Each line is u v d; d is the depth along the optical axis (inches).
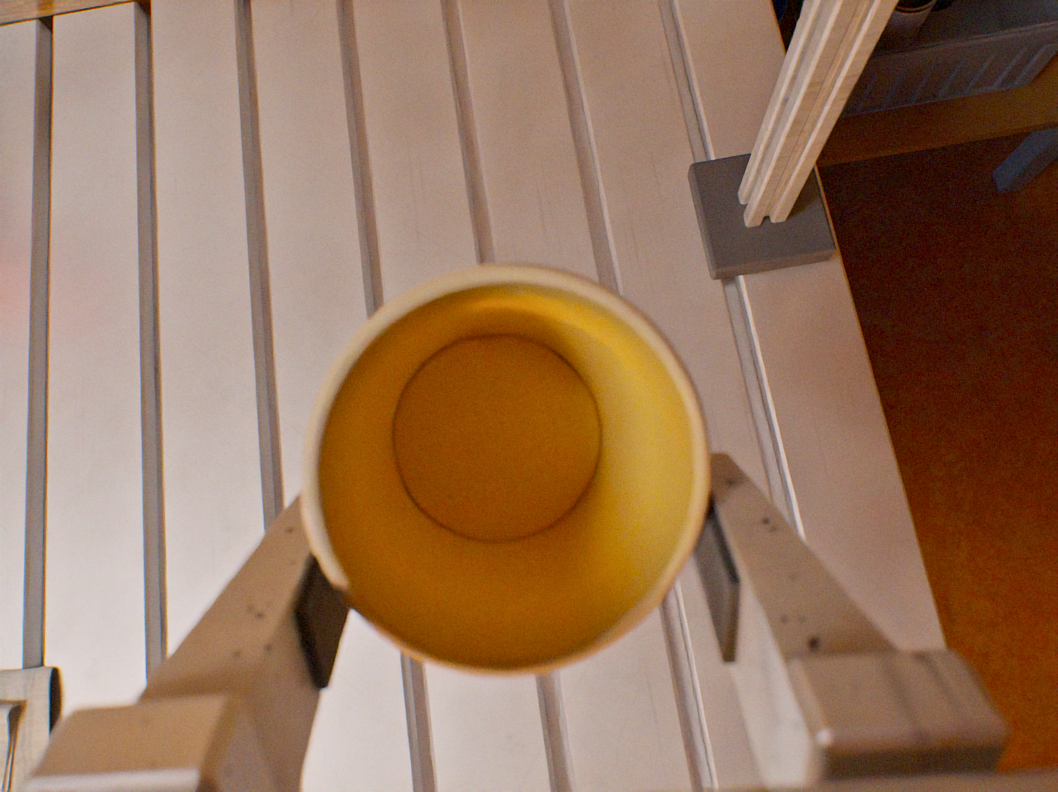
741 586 4.20
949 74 42.30
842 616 3.75
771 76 15.95
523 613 5.17
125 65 17.21
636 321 4.52
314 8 17.21
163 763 3.08
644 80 16.15
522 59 16.49
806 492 13.82
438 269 15.42
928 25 45.28
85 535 14.60
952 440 47.59
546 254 15.33
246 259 15.79
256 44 17.09
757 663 3.96
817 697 3.16
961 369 48.64
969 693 3.14
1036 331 48.88
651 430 5.37
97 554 14.50
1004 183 50.35
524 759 13.07
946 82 42.96
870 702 3.13
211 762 3.10
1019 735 43.32
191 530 14.48
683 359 14.60
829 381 14.29
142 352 15.49
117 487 14.79
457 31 17.35
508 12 16.81
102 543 14.54
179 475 14.76
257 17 17.27
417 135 16.22
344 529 4.64
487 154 15.99
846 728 3.03
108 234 16.18
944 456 47.39
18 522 14.76
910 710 3.08
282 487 14.60
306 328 15.32
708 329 14.70
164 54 17.21
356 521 4.93
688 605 13.49
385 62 16.73
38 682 13.80
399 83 16.57
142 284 15.88
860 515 13.65
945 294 49.91
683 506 4.73
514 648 4.66
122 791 3.02
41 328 16.05
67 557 14.52
